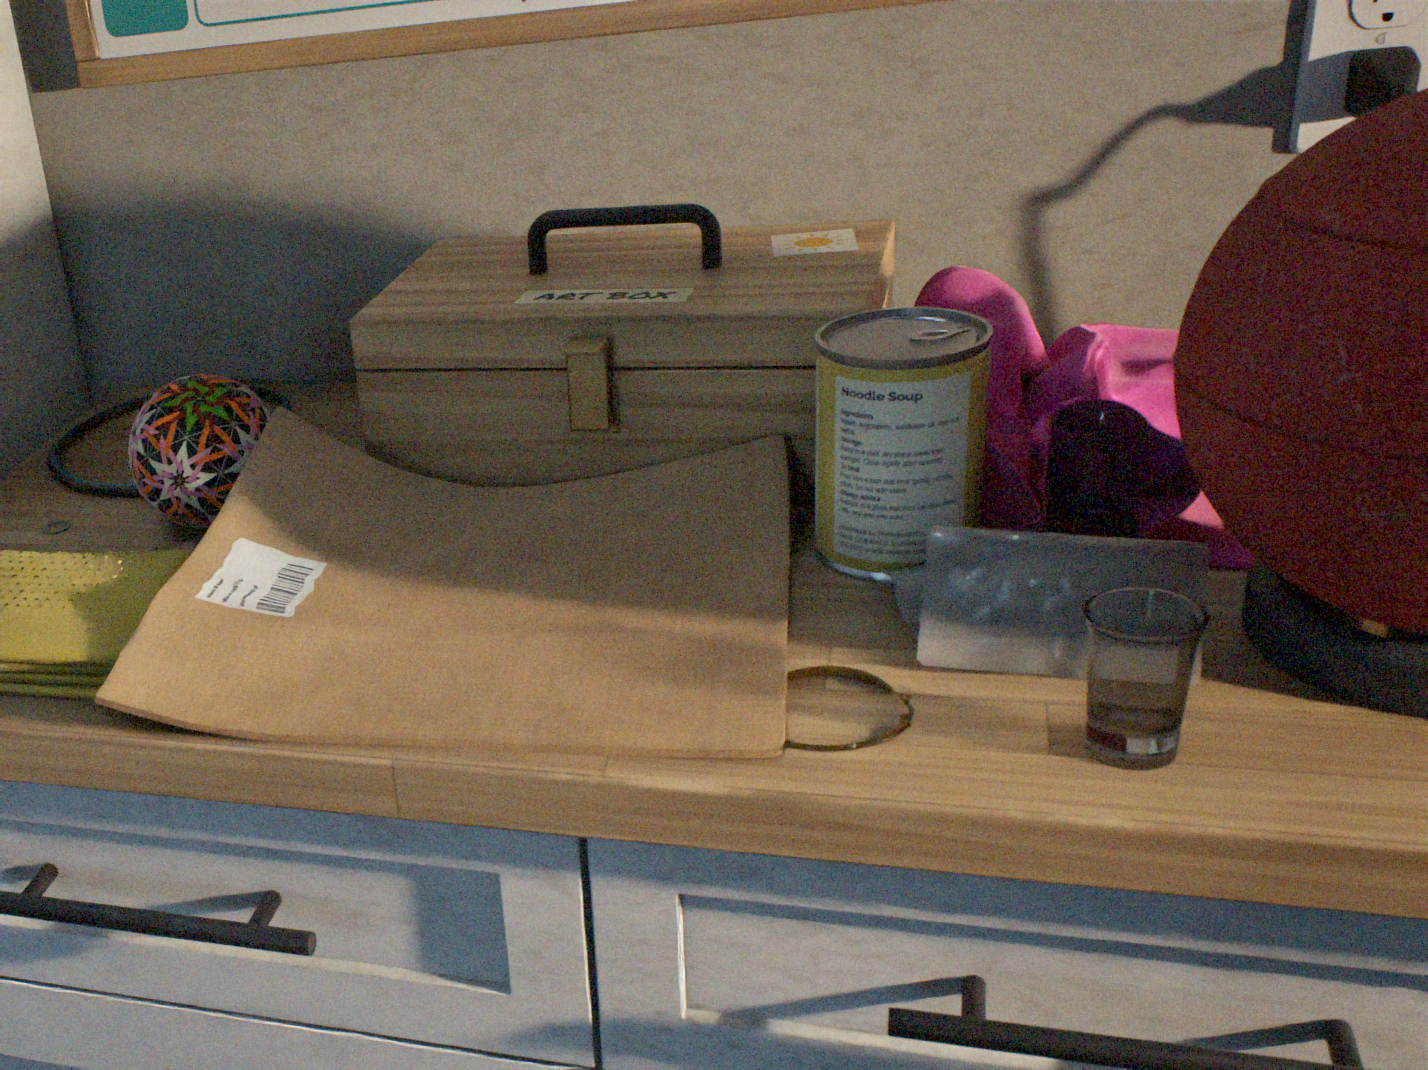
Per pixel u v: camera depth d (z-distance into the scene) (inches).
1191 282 36.34
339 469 36.14
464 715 27.89
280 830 30.08
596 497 34.63
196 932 30.59
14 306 44.74
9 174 44.21
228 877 31.58
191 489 35.75
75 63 44.08
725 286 34.19
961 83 36.22
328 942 31.39
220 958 32.27
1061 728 25.12
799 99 37.63
